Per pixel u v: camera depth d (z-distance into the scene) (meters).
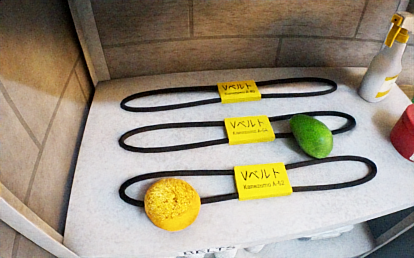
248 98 0.496
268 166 0.387
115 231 0.323
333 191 0.370
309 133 0.382
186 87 0.513
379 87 0.481
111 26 0.461
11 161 0.240
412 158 0.401
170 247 0.313
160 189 0.320
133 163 0.399
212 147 0.425
